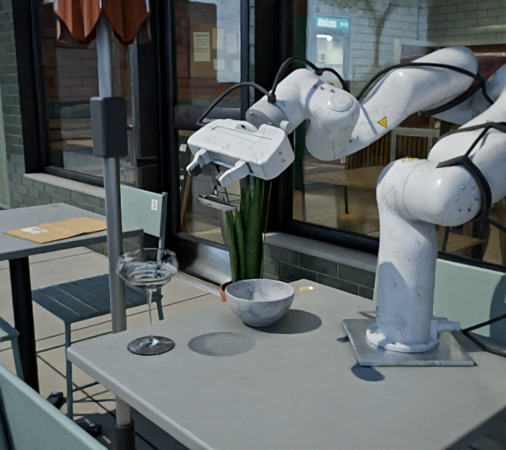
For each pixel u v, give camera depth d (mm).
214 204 861
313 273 2841
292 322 1174
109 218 1468
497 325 1237
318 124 1012
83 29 1316
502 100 1062
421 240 995
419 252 993
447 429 807
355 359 1014
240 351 1046
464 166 914
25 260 2005
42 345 2870
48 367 2647
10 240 1809
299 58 1004
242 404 871
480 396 892
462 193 907
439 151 1026
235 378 949
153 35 3735
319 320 1184
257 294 1225
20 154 5321
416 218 985
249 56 2951
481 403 873
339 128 995
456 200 905
